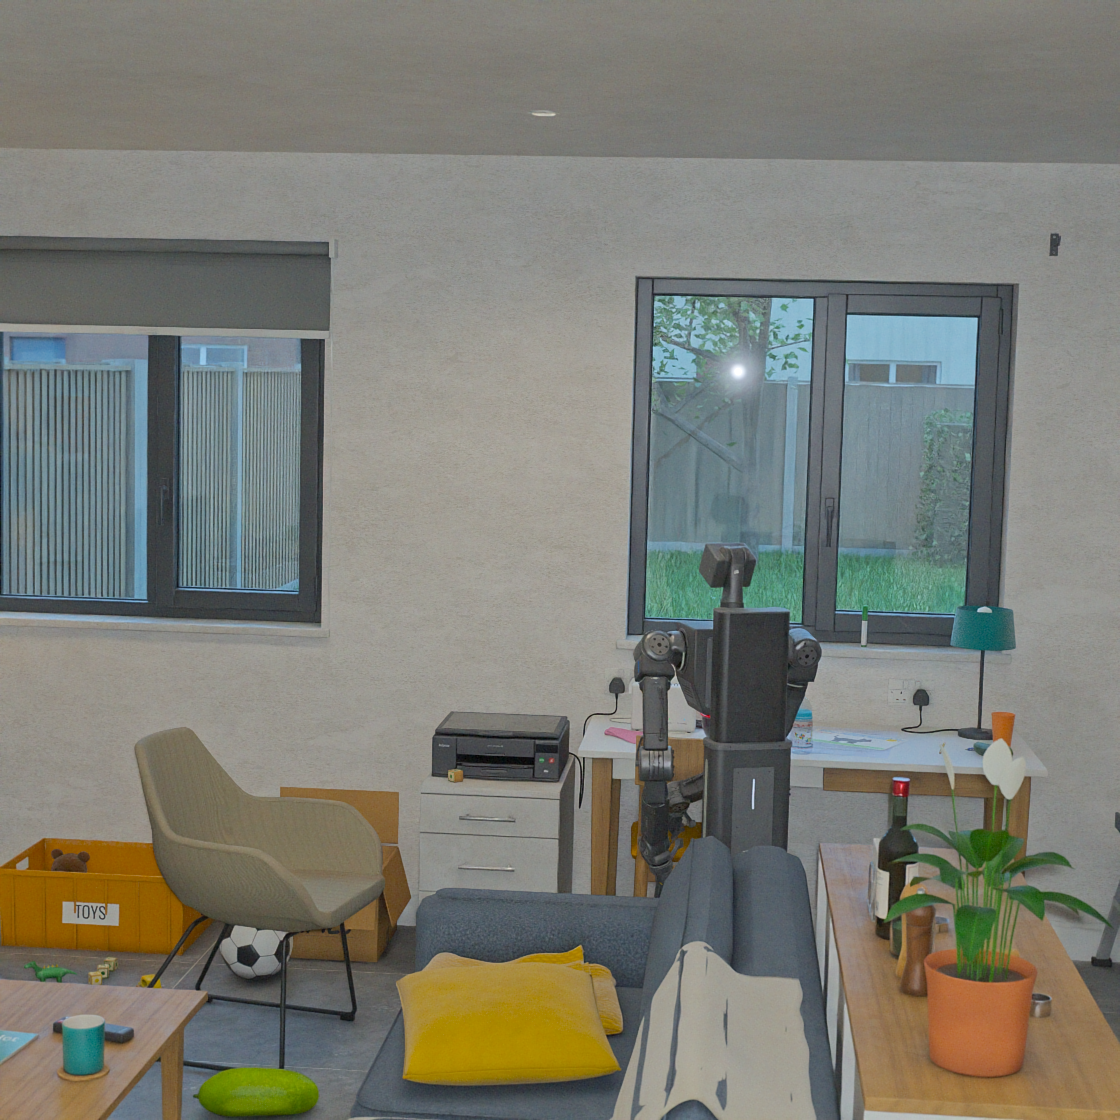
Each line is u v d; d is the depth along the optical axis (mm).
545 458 6065
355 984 5631
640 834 5454
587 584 6090
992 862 2892
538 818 5594
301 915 4800
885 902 3500
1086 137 5205
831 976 3729
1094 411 5890
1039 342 5886
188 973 5694
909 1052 2924
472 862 5626
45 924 5892
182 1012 4042
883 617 6104
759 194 5924
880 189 5887
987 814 5926
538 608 6112
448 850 5629
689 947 3442
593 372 6024
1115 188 5821
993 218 5864
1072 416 5897
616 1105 3402
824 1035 3235
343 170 6039
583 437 6047
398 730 6194
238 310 6095
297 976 5691
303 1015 5351
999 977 2876
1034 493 5930
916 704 5997
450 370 6067
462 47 3998
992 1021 2810
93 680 6276
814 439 6093
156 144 5920
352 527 6145
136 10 3668
